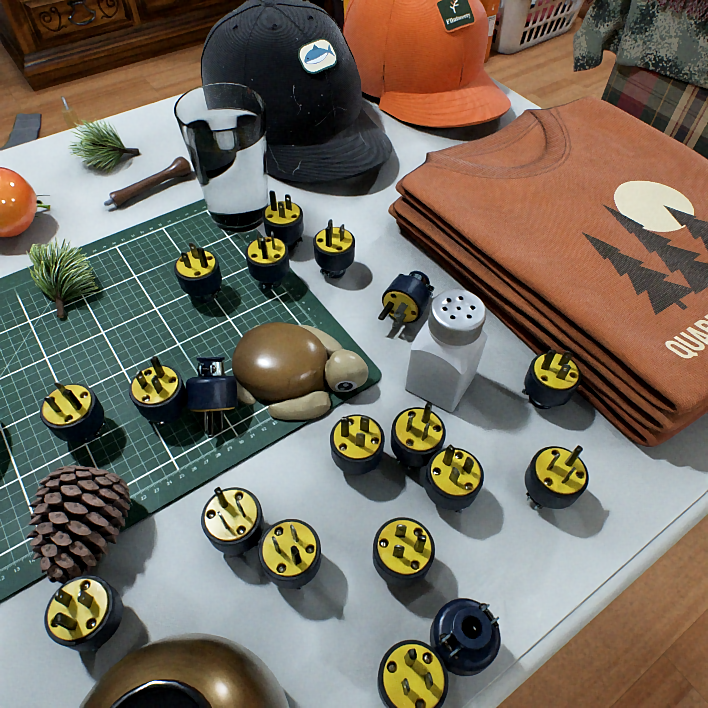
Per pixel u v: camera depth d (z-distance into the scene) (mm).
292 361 443
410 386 462
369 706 336
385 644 356
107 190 623
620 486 422
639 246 496
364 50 696
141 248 565
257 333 462
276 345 450
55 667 347
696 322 443
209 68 620
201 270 490
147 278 540
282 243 512
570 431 449
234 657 285
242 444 436
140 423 446
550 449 394
